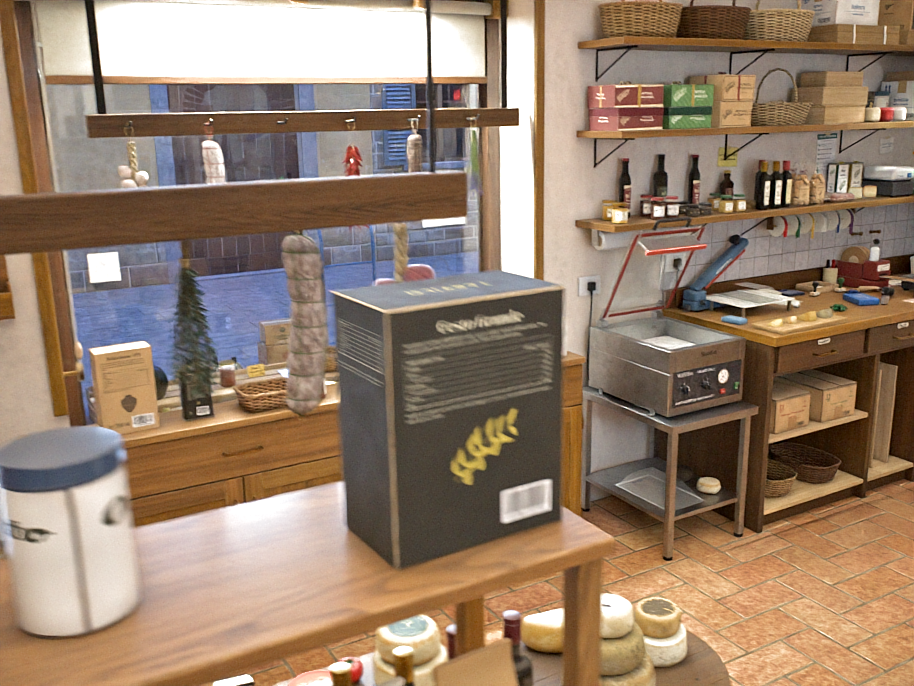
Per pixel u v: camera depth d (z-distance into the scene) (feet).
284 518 3.527
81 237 4.226
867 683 9.624
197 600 2.941
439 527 3.161
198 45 10.609
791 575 11.865
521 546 3.265
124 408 9.284
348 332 3.150
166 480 9.484
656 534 13.077
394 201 4.986
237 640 2.712
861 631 10.576
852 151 15.554
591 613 3.383
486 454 3.205
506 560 3.165
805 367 12.794
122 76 10.238
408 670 4.775
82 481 2.652
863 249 15.330
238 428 9.761
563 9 12.089
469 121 11.783
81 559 2.698
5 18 8.879
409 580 3.042
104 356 9.070
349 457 3.311
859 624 10.719
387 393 2.953
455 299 3.031
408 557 3.117
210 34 10.650
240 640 2.712
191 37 10.552
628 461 14.449
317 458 10.312
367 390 3.085
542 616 6.663
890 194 15.218
